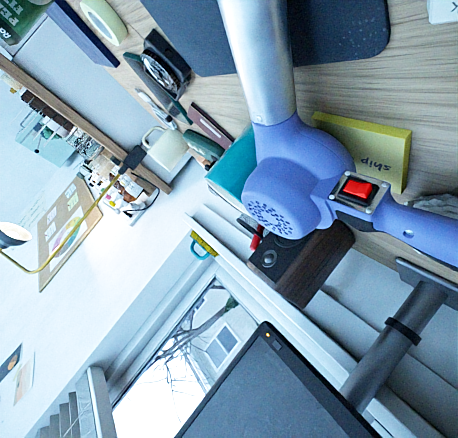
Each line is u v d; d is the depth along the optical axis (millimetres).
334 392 253
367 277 485
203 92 347
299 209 186
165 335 880
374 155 205
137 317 883
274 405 277
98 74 740
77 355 871
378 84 158
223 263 833
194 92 368
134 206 1073
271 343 308
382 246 389
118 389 879
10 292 1522
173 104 459
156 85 430
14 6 299
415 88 145
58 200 1851
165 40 290
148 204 1096
